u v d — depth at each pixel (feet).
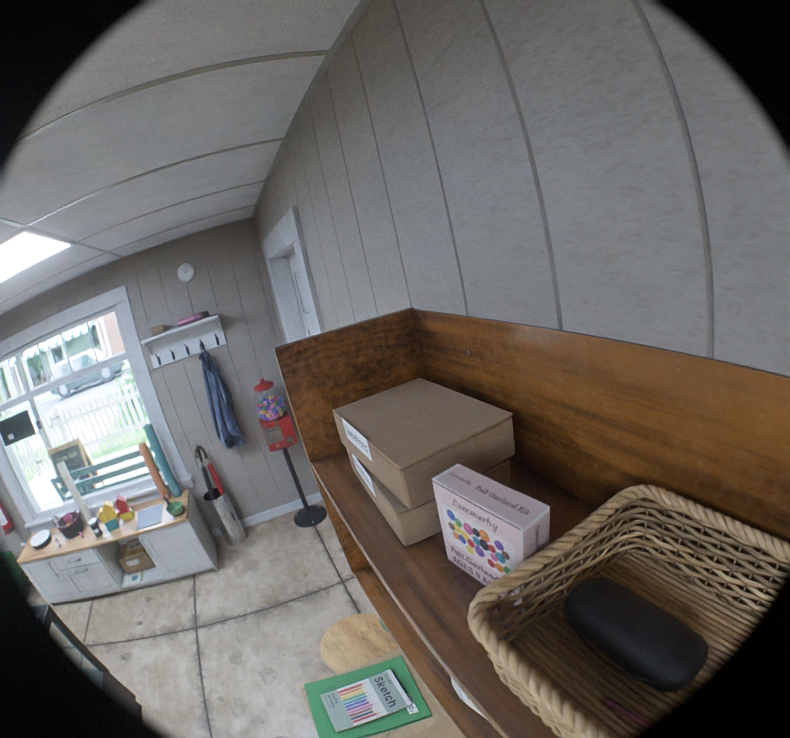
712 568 0.783
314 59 2.276
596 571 1.041
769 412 0.665
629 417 1.167
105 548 7.371
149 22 1.107
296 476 9.938
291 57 2.138
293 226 4.683
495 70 1.168
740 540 0.694
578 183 1.089
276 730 4.022
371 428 1.715
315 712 2.375
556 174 1.156
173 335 8.607
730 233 0.678
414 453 1.434
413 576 1.318
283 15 1.565
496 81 1.193
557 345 1.413
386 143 2.106
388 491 1.568
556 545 0.944
